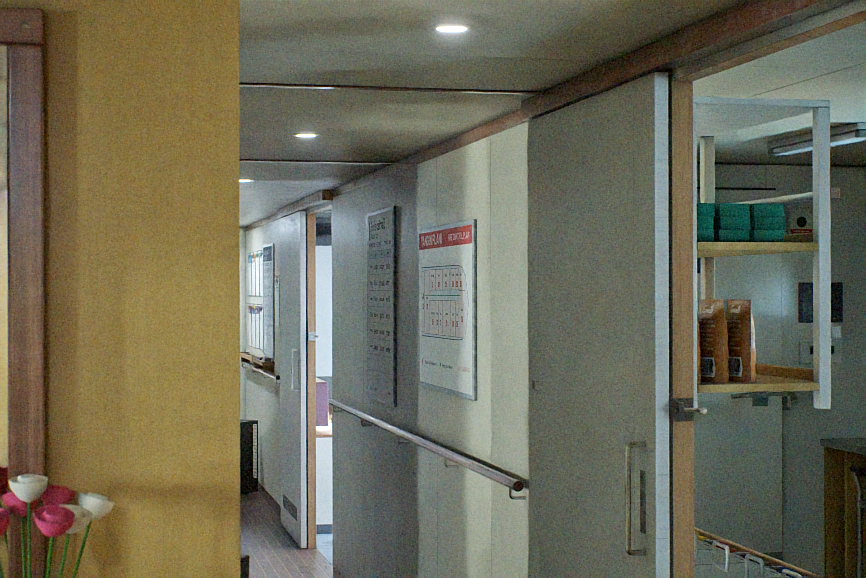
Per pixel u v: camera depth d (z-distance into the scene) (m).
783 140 5.244
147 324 1.896
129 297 1.891
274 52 3.329
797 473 6.277
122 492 1.888
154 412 1.898
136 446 1.893
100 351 1.882
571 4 2.782
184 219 1.907
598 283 3.580
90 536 1.879
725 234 3.369
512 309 4.461
